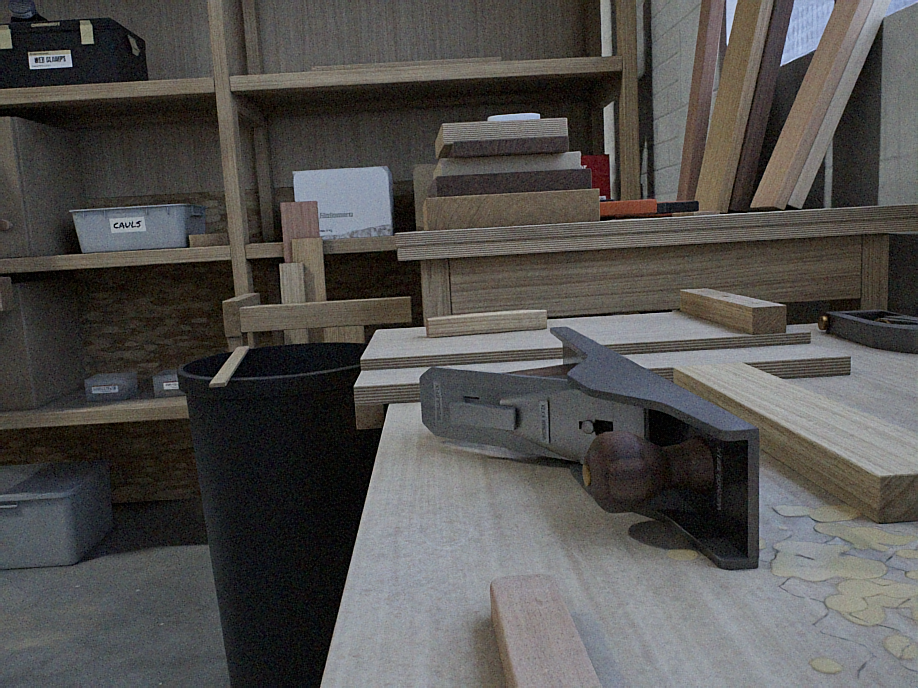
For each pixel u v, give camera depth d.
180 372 1.662
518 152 1.068
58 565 2.596
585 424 0.455
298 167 2.868
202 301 2.929
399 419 0.630
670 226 1.006
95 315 2.925
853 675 0.251
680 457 0.365
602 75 2.387
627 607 0.304
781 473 0.448
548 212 1.065
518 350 0.763
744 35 1.370
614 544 0.363
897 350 0.795
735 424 0.329
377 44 2.813
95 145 2.835
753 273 1.048
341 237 2.473
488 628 0.294
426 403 0.552
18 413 2.449
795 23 1.636
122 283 2.911
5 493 2.575
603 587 0.321
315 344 1.993
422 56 2.823
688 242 1.011
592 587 0.322
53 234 2.523
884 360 0.755
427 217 1.058
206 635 2.089
